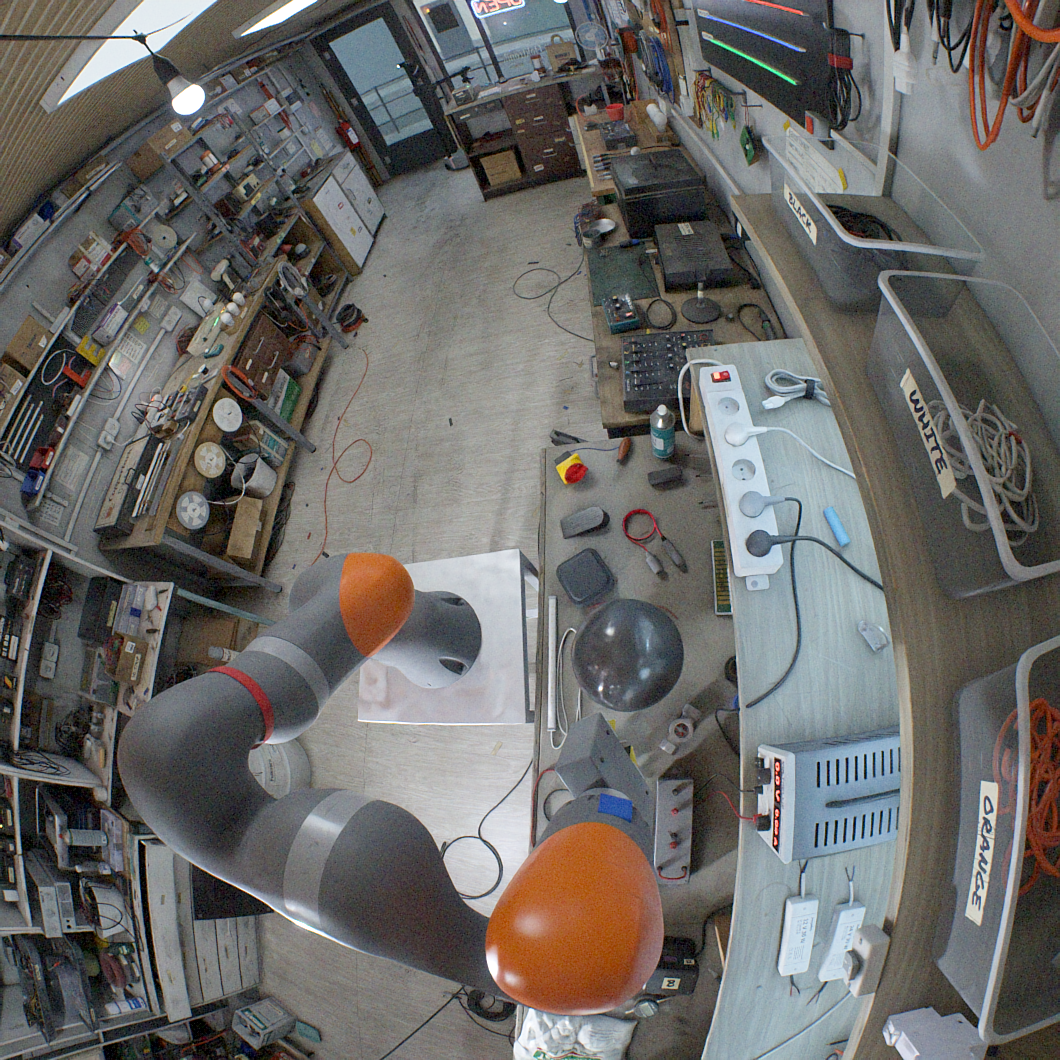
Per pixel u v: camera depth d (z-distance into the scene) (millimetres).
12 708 992
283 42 1942
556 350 2420
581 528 1053
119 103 972
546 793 843
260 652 497
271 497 2476
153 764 286
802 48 401
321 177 3016
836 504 596
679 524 993
